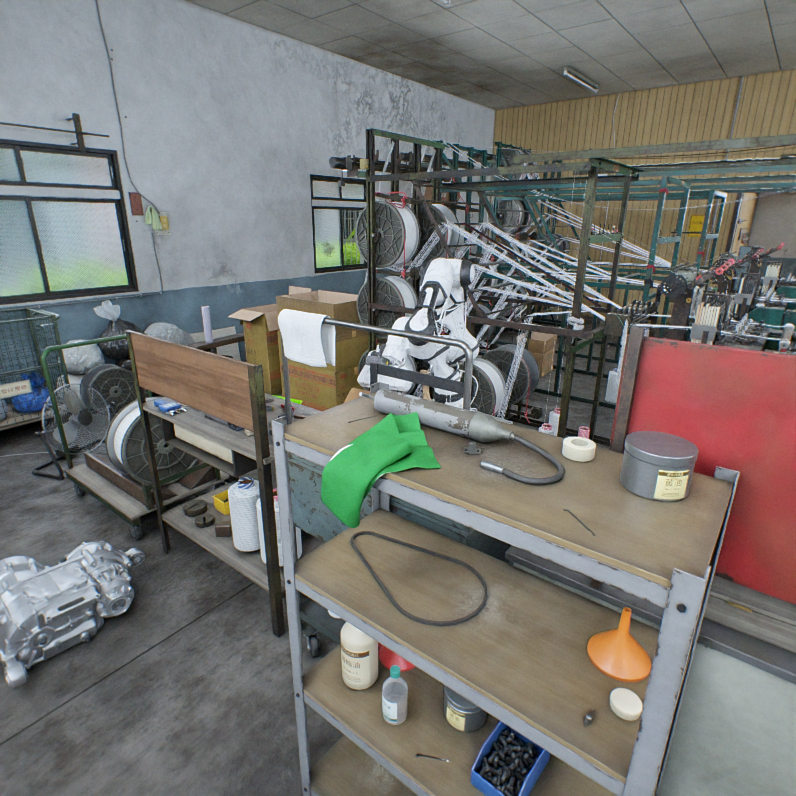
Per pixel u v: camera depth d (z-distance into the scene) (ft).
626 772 2.453
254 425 5.745
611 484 2.786
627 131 25.965
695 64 21.051
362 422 3.621
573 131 27.540
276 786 4.937
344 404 3.973
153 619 6.988
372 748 3.768
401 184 24.667
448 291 6.072
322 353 4.709
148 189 15.507
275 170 18.911
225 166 17.320
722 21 16.523
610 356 20.792
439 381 4.072
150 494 8.449
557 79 23.377
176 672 6.173
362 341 14.161
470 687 2.940
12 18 12.236
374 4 15.380
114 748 5.283
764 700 3.053
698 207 24.918
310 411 7.300
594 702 2.809
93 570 6.861
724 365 2.792
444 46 19.059
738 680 3.118
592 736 2.623
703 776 3.427
